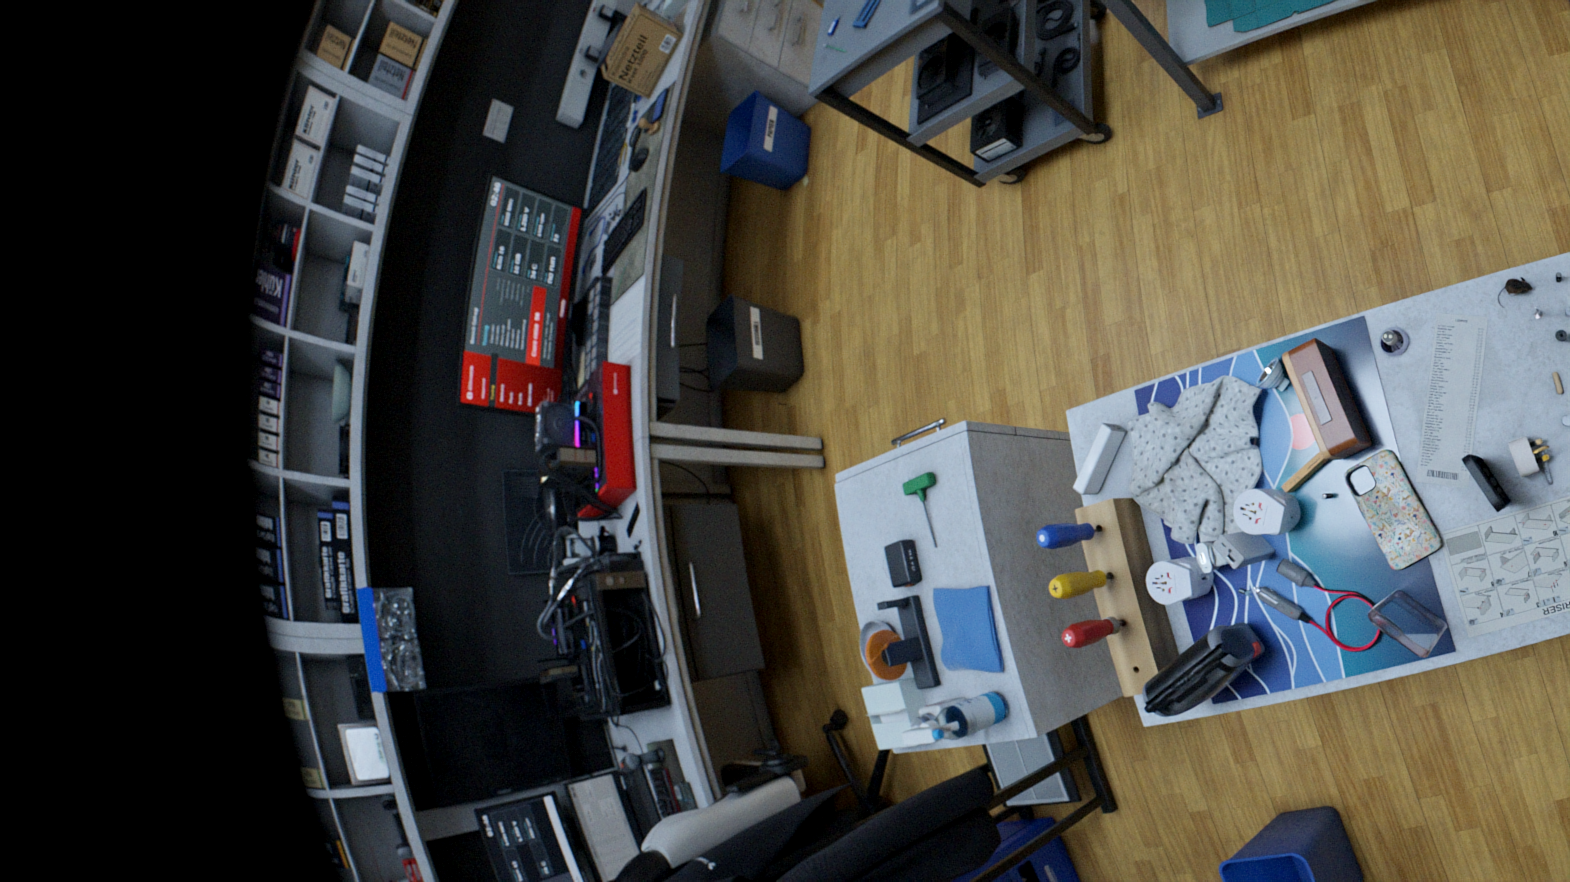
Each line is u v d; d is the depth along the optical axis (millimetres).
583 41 968
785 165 1749
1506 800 1655
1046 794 1528
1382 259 1802
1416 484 967
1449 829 1646
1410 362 985
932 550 993
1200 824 1640
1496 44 1869
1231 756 1664
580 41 960
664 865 599
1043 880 1468
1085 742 1629
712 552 1266
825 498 1733
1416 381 982
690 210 1658
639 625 934
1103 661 1224
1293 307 1790
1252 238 1811
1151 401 977
